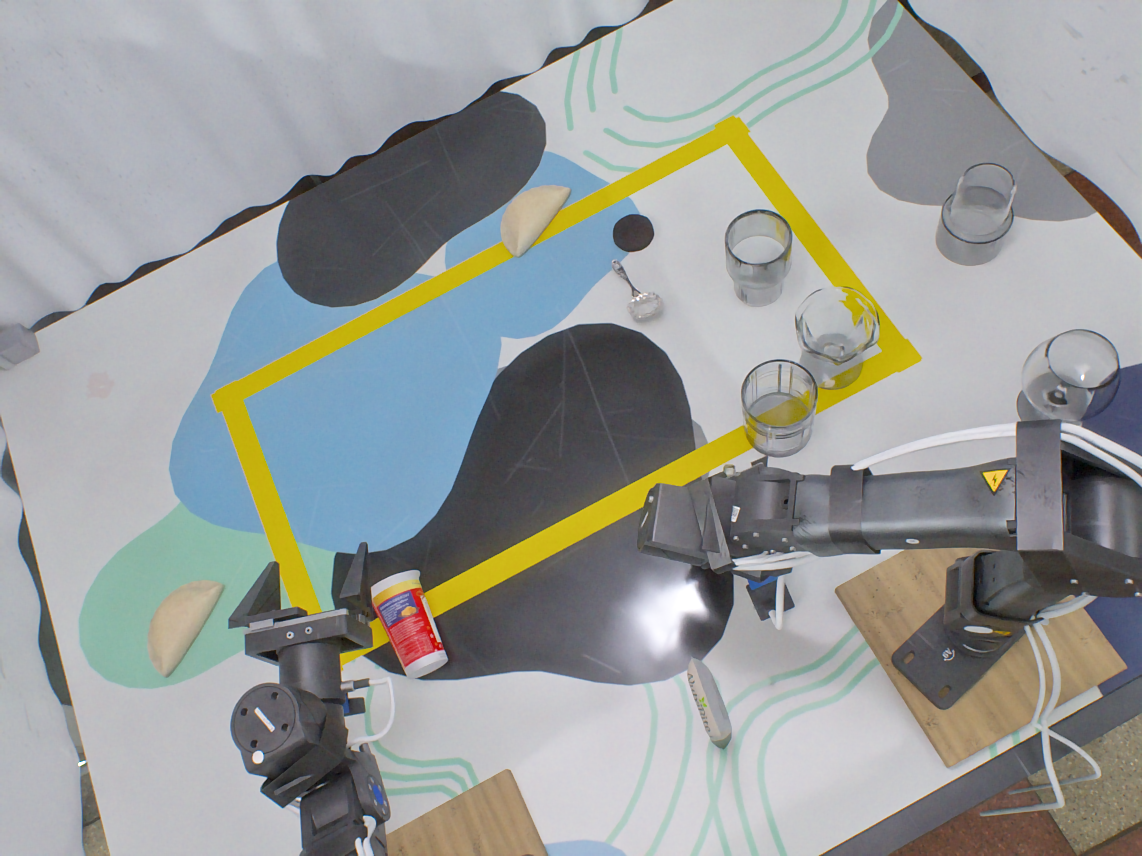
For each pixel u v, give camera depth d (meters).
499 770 1.100
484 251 1.376
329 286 1.398
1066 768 1.813
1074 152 1.249
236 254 1.449
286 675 0.898
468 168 1.437
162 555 1.277
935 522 0.712
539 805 1.079
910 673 1.042
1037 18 1.171
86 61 1.167
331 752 0.823
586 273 1.333
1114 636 1.047
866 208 1.299
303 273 1.414
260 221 1.465
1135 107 1.126
